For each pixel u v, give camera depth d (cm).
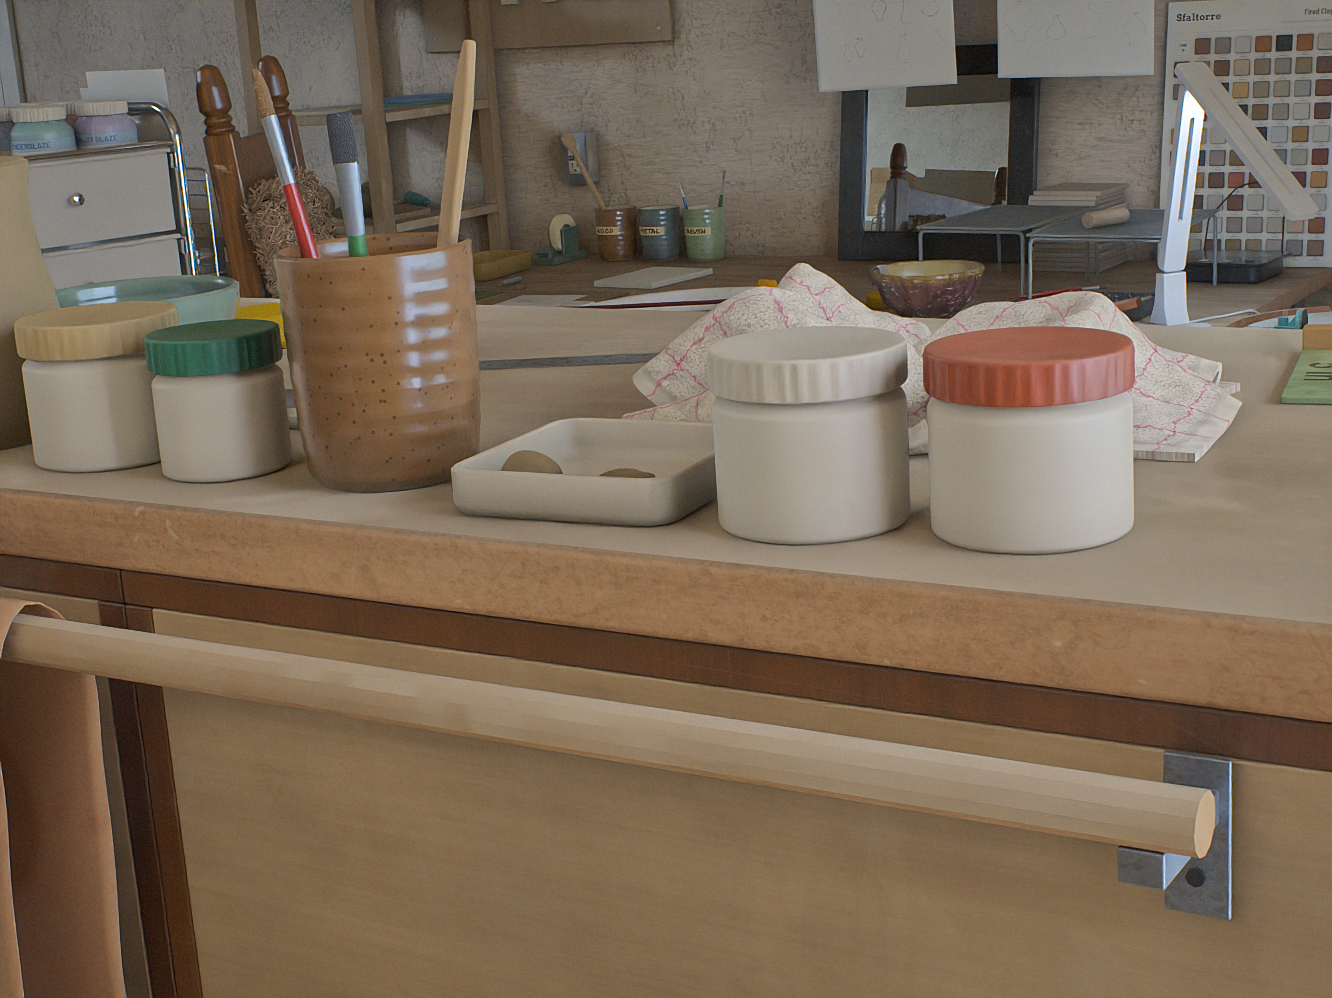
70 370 102.4
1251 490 85.9
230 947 101.3
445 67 486.5
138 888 103.9
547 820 88.5
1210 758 70.9
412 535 88.2
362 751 93.3
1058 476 77.6
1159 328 124.2
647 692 84.0
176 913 102.8
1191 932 73.9
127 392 103.2
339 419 94.2
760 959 84.3
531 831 89.2
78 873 100.6
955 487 79.5
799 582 78.5
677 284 416.3
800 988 83.6
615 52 461.5
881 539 82.2
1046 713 74.8
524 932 90.8
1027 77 388.4
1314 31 380.1
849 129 430.8
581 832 87.7
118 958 101.2
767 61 442.2
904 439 83.3
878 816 79.6
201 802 99.9
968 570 77.2
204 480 99.6
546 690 86.8
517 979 91.7
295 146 350.2
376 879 94.9
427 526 88.9
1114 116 405.6
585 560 83.6
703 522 86.6
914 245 425.4
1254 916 72.4
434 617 89.1
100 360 102.7
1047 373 76.6
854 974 82.1
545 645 86.2
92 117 303.6
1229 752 71.4
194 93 529.7
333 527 90.5
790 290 109.6
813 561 79.7
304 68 508.8
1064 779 67.3
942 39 395.6
